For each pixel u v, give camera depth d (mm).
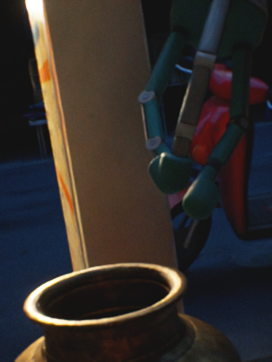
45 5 696
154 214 759
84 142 729
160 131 456
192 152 2630
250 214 2879
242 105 481
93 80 719
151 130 456
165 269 376
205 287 2833
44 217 4909
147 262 768
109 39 714
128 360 319
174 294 331
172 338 337
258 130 8554
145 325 323
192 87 421
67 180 804
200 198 426
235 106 482
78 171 734
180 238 2838
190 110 419
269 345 2173
